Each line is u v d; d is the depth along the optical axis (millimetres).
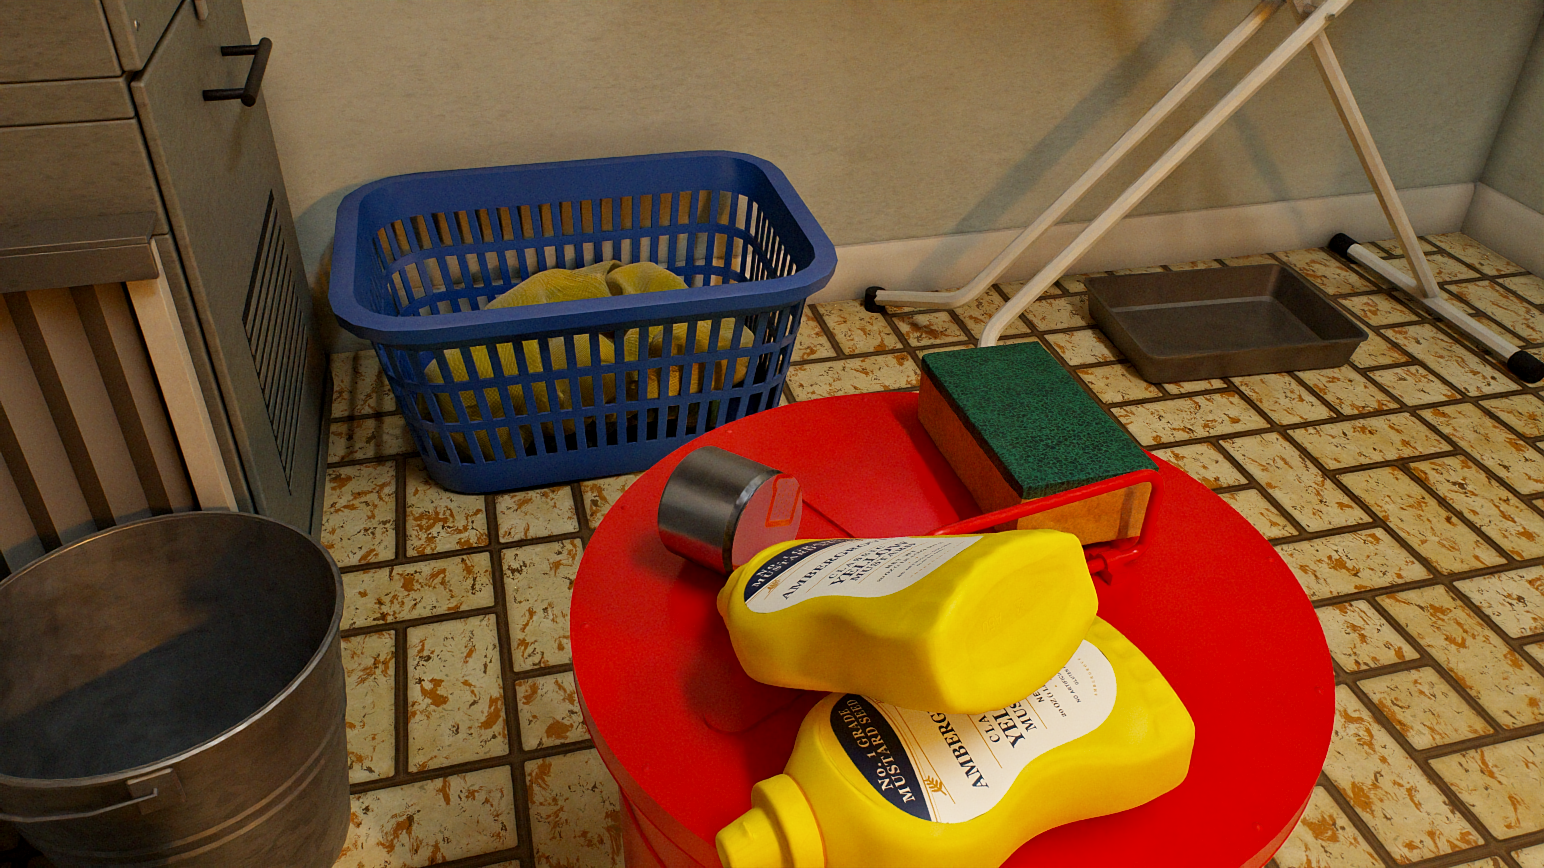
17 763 883
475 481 1363
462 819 1009
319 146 1481
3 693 881
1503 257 1982
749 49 1557
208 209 967
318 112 1458
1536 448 1511
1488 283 1900
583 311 1209
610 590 599
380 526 1333
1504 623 1239
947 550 446
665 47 1526
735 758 510
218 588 987
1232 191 1898
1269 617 592
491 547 1307
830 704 475
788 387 1595
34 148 823
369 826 1001
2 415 899
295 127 1461
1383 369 1667
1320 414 1567
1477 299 1852
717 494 570
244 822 831
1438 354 1706
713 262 1713
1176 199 1878
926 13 1594
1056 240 1845
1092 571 602
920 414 723
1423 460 1483
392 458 1441
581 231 1567
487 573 1271
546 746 1077
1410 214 2010
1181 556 627
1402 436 1527
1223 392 1608
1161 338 1725
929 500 660
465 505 1368
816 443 708
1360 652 1199
